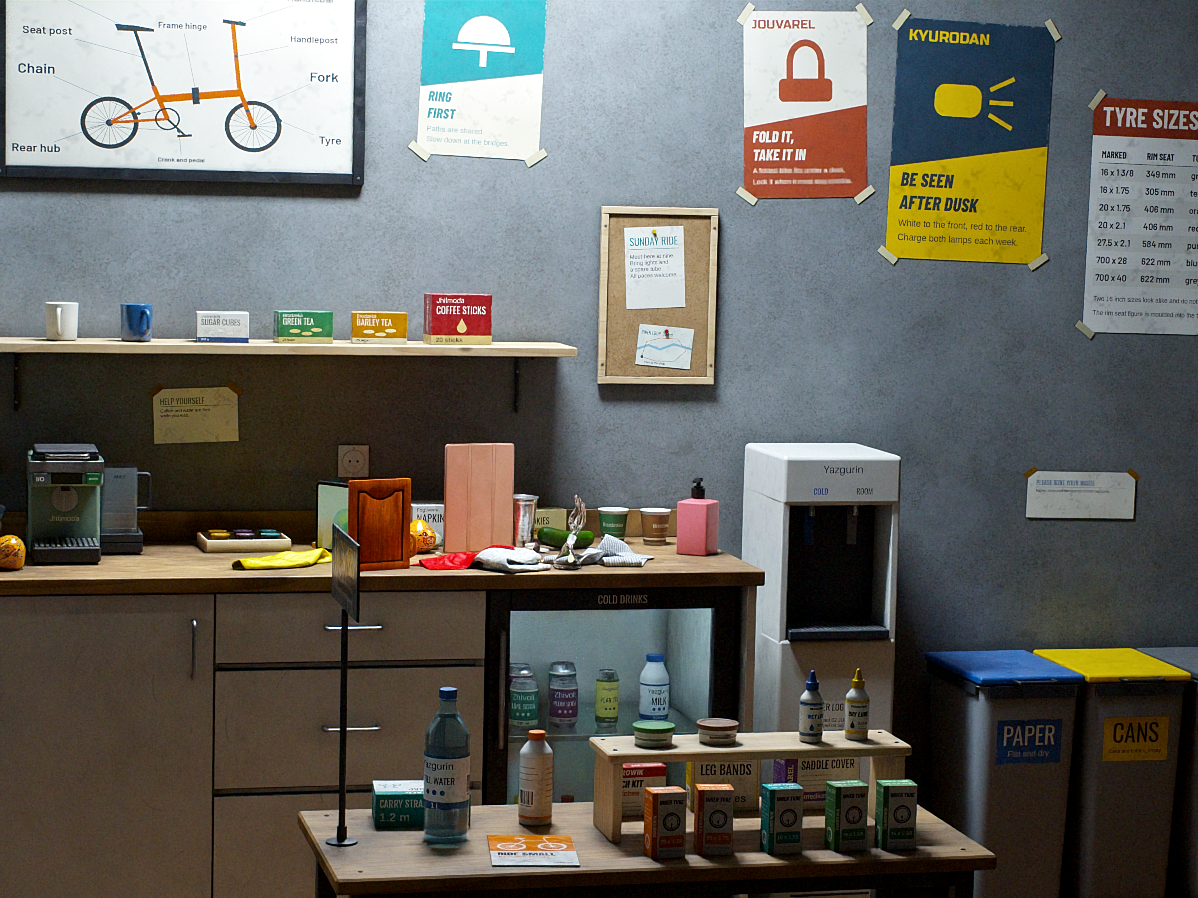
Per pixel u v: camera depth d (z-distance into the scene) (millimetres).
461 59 6516
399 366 6556
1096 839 6689
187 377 6439
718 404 6755
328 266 6492
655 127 6647
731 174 6704
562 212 6613
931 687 6877
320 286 6492
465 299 6432
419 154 6515
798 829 4687
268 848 5989
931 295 6859
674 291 6686
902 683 6945
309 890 6020
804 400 6807
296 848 6004
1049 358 6951
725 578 6158
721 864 4602
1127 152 6944
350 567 4572
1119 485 7029
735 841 4767
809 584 6592
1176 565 7093
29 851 5865
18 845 5859
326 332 6367
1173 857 6872
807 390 6806
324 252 6486
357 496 5995
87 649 5852
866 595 6629
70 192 6332
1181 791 6815
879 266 6818
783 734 4917
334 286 6500
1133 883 6726
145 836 5922
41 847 5871
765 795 4689
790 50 6707
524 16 6542
